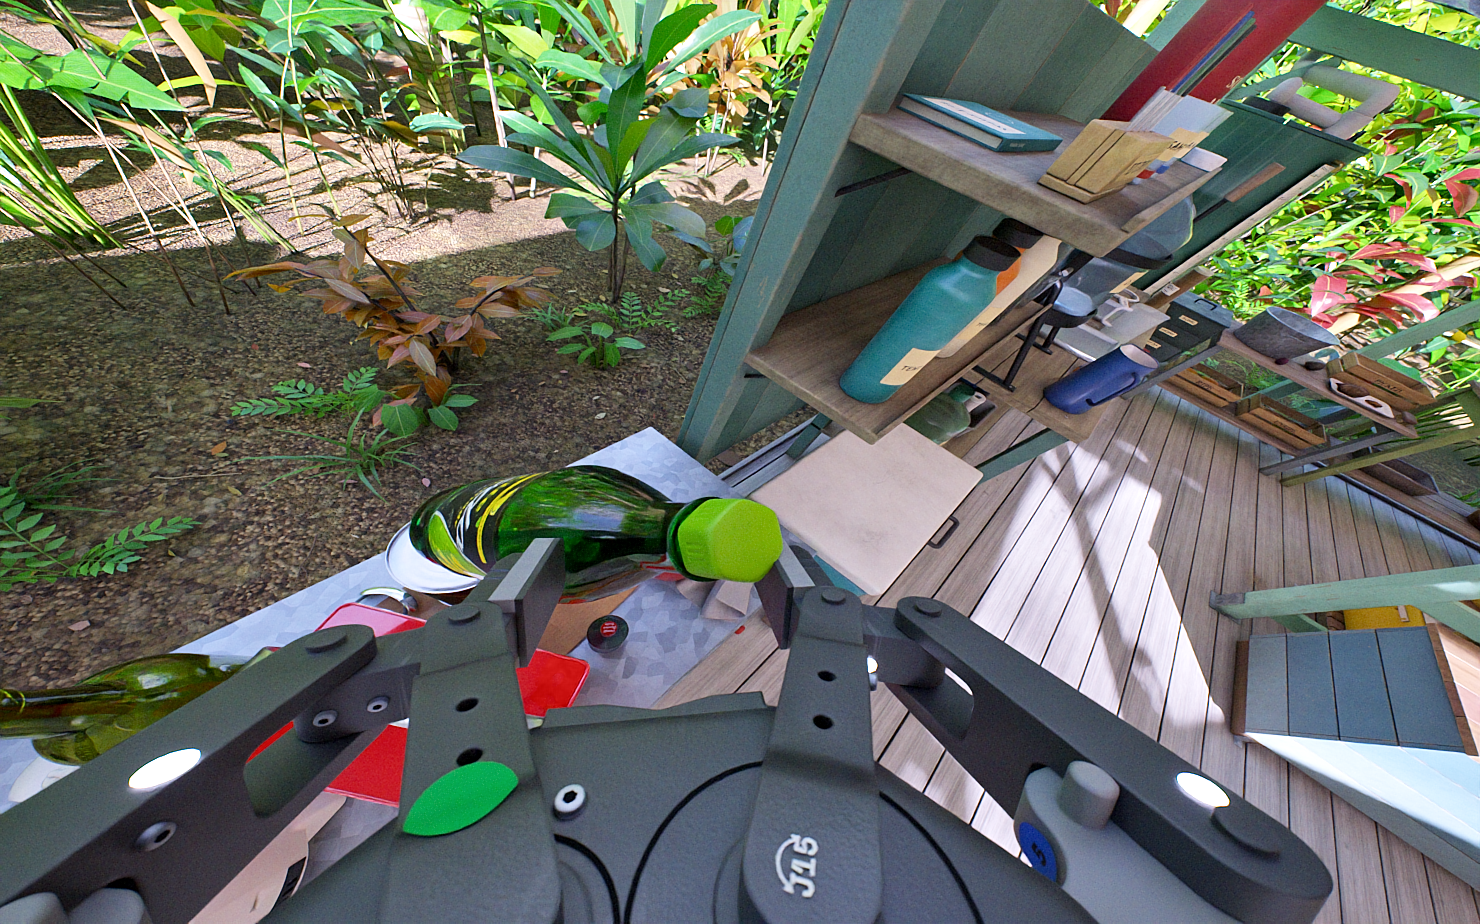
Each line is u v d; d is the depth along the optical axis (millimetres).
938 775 1240
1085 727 62
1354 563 2371
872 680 67
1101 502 2196
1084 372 1053
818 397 552
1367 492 2925
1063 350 1345
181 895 51
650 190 1939
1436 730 1184
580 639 523
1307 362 2505
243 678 65
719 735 59
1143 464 2506
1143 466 2493
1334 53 2048
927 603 92
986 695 71
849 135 343
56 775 326
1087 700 68
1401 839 1439
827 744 53
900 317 460
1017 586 1735
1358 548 2473
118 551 1222
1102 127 277
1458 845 1279
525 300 1737
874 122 328
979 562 1768
